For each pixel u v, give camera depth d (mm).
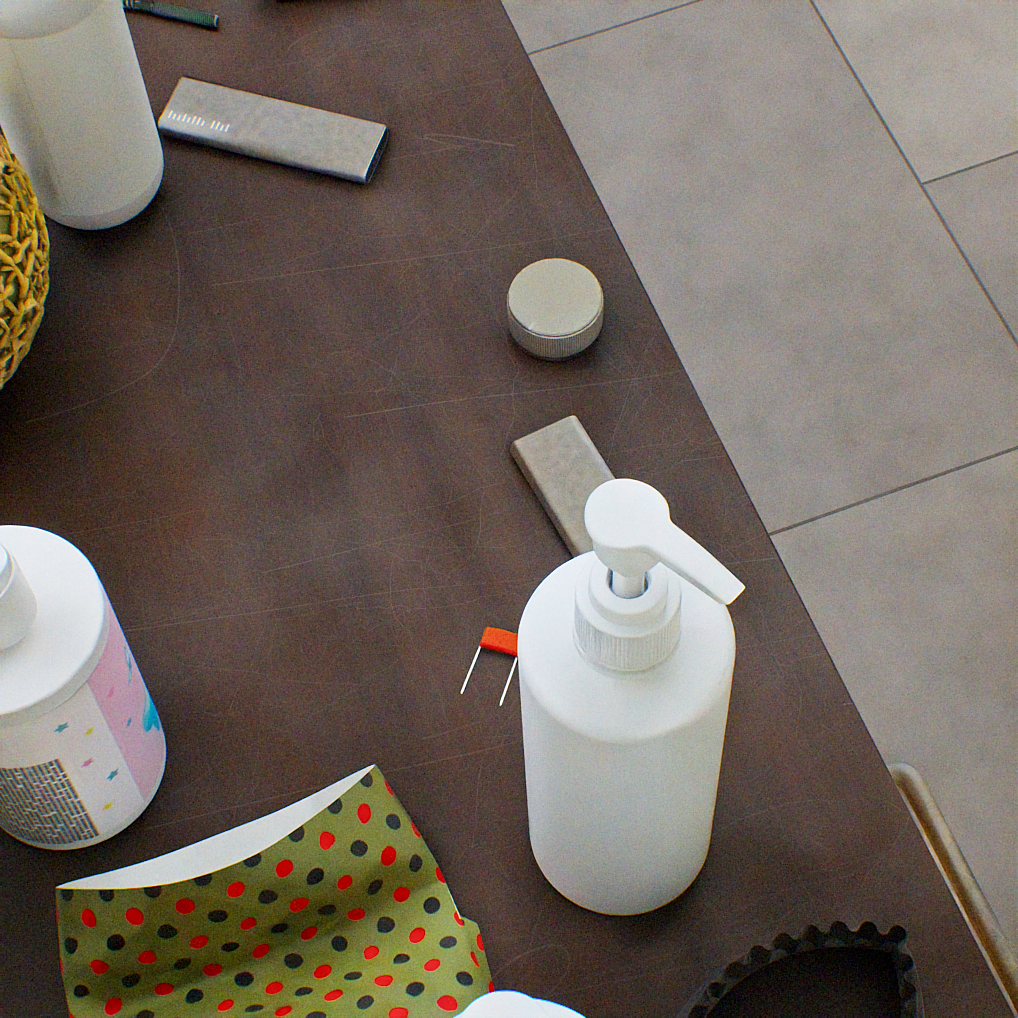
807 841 767
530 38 2157
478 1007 503
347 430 862
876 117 2090
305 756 790
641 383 869
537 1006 501
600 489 573
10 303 793
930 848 1708
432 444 857
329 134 928
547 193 920
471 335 883
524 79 953
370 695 801
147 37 972
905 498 1872
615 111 2106
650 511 568
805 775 779
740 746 786
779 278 1997
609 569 602
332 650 811
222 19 976
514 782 782
